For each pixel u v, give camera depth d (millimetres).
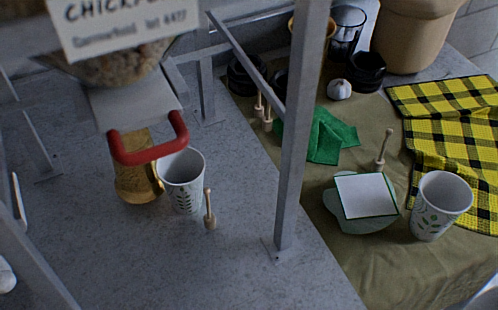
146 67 520
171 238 763
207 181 840
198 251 748
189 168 784
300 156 561
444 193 741
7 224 426
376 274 720
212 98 901
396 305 704
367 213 738
